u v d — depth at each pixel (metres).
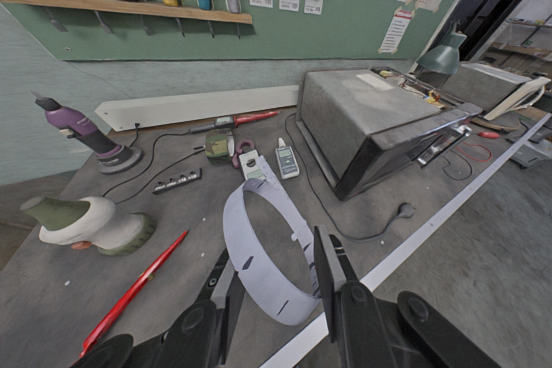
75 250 0.287
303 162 0.517
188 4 0.406
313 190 0.442
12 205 0.472
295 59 0.668
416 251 1.068
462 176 0.571
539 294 0.969
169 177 0.402
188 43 0.460
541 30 2.259
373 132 0.278
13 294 0.239
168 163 0.451
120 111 0.467
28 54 0.354
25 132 0.441
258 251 0.060
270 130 0.625
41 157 0.499
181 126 0.579
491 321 0.849
